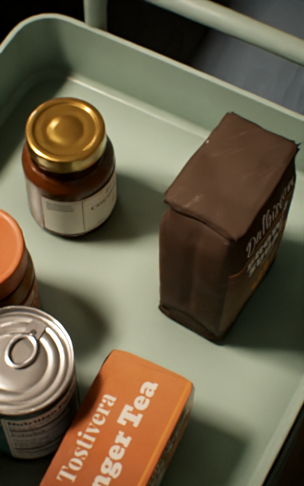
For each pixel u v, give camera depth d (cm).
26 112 88.1
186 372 77.2
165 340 78.4
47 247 82.0
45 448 71.5
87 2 81.5
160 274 73.6
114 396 68.2
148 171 85.4
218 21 75.8
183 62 115.0
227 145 67.5
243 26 75.4
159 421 67.4
